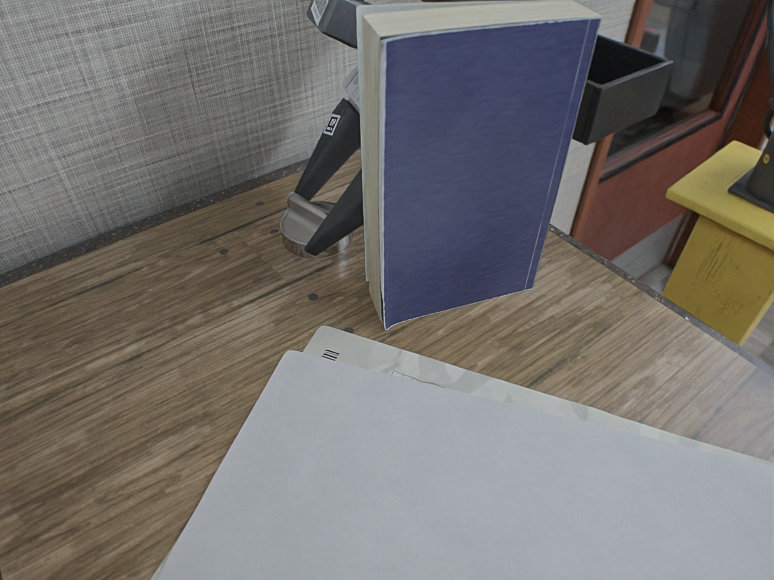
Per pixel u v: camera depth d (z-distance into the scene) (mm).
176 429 286
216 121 421
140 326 340
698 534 245
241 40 396
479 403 299
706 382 312
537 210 318
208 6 367
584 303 359
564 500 258
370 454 276
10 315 345
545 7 253
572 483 264
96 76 348
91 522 248
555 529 247
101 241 404
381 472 268
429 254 313
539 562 236
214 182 451
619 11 668
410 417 292
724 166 564
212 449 278
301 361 320
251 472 267
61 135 355
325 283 370
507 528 248
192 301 357
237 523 249
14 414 291
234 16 383
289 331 338
